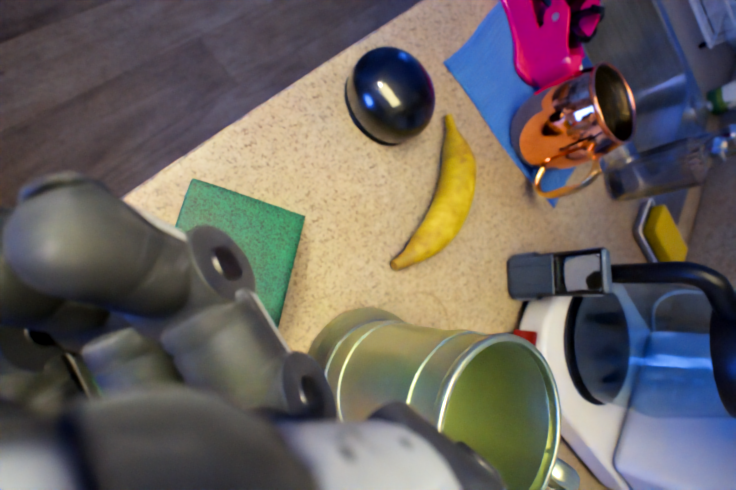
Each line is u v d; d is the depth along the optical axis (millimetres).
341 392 210
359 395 193
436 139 346
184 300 71
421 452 51
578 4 389
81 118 927
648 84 824
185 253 69
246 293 79
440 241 298
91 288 57
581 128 334
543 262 336
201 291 70
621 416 386
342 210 282
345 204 284
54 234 52
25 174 854
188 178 226
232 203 209
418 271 313
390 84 270
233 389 72
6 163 838
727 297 250
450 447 61
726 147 632
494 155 389
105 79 967
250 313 77
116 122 967
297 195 264
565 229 444
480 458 87
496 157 390
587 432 349
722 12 936
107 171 942
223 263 77
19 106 864
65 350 84
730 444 310
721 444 314
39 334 79
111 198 60
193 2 1118
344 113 294
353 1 1456
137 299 63
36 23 902
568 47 416
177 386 83
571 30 385
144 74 1019
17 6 885
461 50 381
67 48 930
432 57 358
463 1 397
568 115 336
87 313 73
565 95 338
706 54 886
